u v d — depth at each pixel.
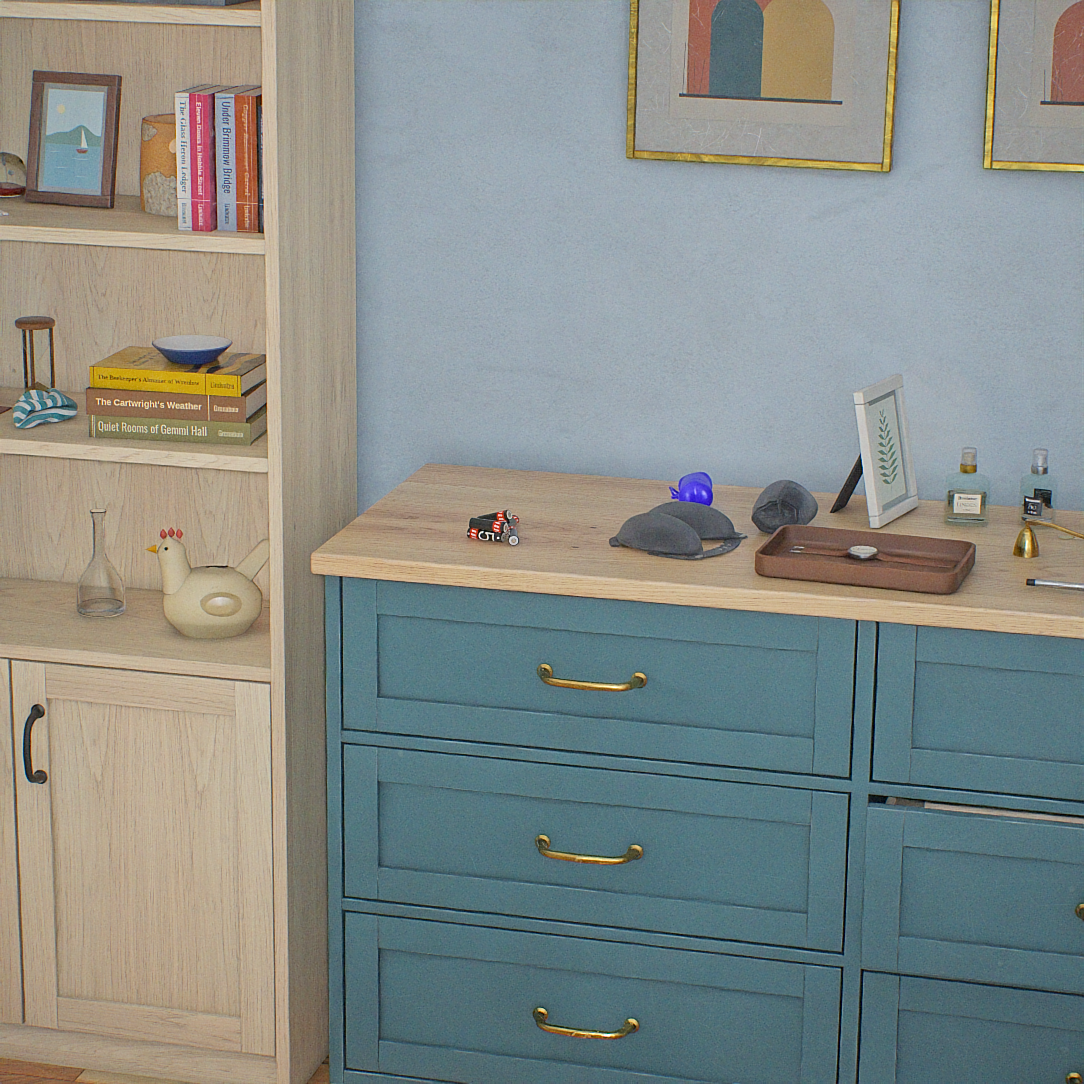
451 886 3.587
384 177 3.908
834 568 3.385
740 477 3.890
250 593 3.885
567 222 3.858
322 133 3.732
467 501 3.758
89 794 3.886
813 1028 3.511
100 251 3.998
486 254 3.899
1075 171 3.649
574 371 3.911
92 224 3.706
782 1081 3.549
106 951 3.944
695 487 3.708
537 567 3.451
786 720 3.423
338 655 3.542
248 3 3.631
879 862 3.394
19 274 4.039
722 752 3.447
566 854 3.487
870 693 3.378
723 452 3.887
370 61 3.870
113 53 3.916
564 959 3.573
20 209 3.822
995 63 3.638
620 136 3.809
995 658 3.329
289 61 3.585
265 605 4.043
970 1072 3.482
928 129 3.703
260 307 3.959
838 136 3.718
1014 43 3.630
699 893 3.511
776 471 3.875
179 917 3.901
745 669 3.420
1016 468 3.790
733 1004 3.539
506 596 3.465
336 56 3.764
